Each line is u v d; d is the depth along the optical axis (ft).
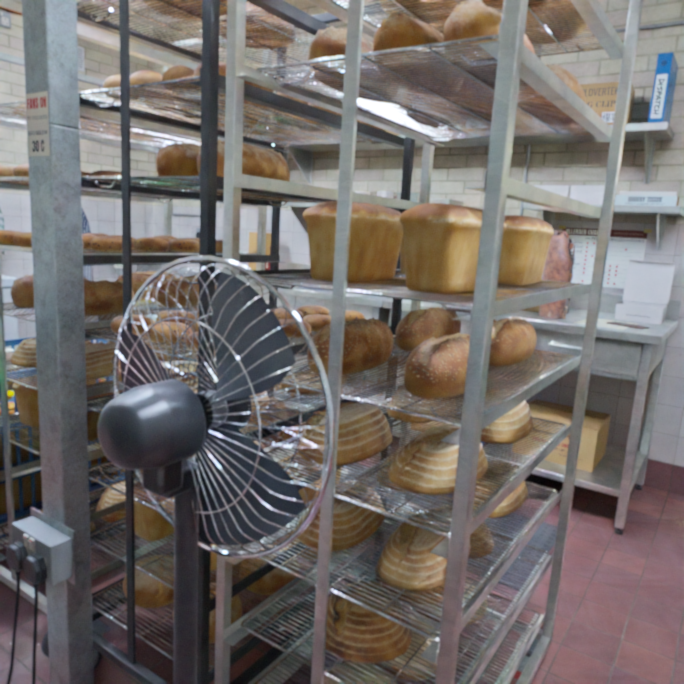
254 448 2.577
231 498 2.614
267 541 4.195
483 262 2.675
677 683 5.639
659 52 9.384
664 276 9.494
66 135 3.556
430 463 3.465
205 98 3.514
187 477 2.529
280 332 2.305
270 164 4.338
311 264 3.704
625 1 9.560
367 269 3.777
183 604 2.658
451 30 2.962
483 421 3.121
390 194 11.870
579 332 8.344
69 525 3.987
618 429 10.440
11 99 13.142
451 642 3.024
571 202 3.925
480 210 3.463
